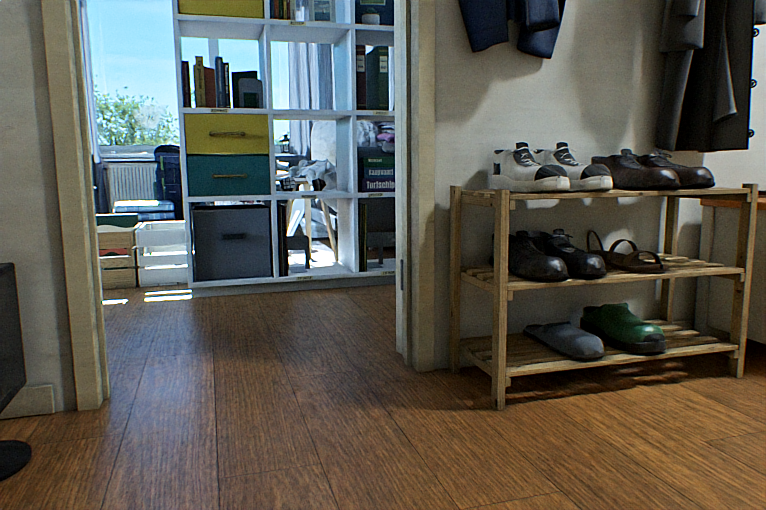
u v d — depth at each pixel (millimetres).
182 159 2488
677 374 1606
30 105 1301
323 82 6371
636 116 1735
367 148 3553
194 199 2523
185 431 1291
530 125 1644
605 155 1724
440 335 1656
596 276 1444
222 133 2477
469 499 1019
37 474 1117
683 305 1879
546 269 1374
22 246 1335
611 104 1706
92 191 1411
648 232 1803
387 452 1188
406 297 1670
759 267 1637
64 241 1347
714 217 1775
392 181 2777
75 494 1047
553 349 1525
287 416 1363
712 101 1656
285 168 5776
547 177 1340
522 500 1014
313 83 6228
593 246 1756
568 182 1352
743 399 1433
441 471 1112
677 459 1148
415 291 1633
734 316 1570
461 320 1668
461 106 1580
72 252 1354
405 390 1512
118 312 2354
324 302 2489
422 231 1585
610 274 1494
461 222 1626
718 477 1081
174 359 1774
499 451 1187
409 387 1532
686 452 1175
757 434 1249
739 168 1866
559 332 1528
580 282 1399
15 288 1302
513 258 1483
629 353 1504
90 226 1414
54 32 1284
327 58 6289
